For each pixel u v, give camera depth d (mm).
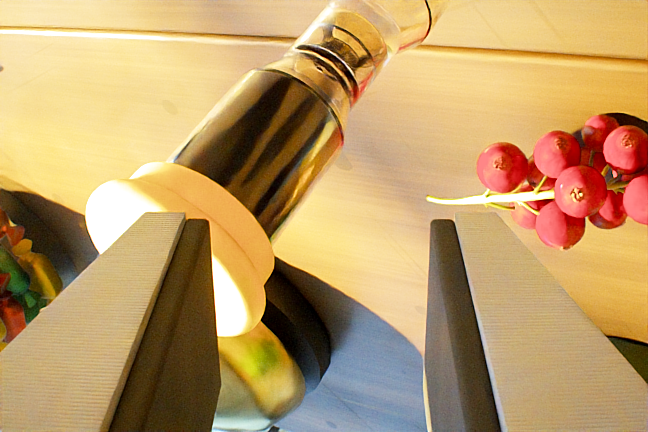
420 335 300
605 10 180
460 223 73
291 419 406
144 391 54
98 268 67
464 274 67
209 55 255
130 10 259
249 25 238
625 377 52
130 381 55
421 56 215
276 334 318
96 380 53
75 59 291
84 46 283
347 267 294
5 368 54
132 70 279
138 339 59
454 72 213
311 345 318
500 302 61
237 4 235
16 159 365
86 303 62
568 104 202
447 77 215
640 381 52
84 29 280
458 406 54
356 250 285
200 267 71
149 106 288
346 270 295
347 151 253
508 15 194
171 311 62
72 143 331
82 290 64
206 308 74
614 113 197
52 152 344
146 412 52
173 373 60
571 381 52
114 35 272
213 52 253
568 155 192
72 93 307
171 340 59
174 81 272
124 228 124
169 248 70
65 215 377
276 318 313
